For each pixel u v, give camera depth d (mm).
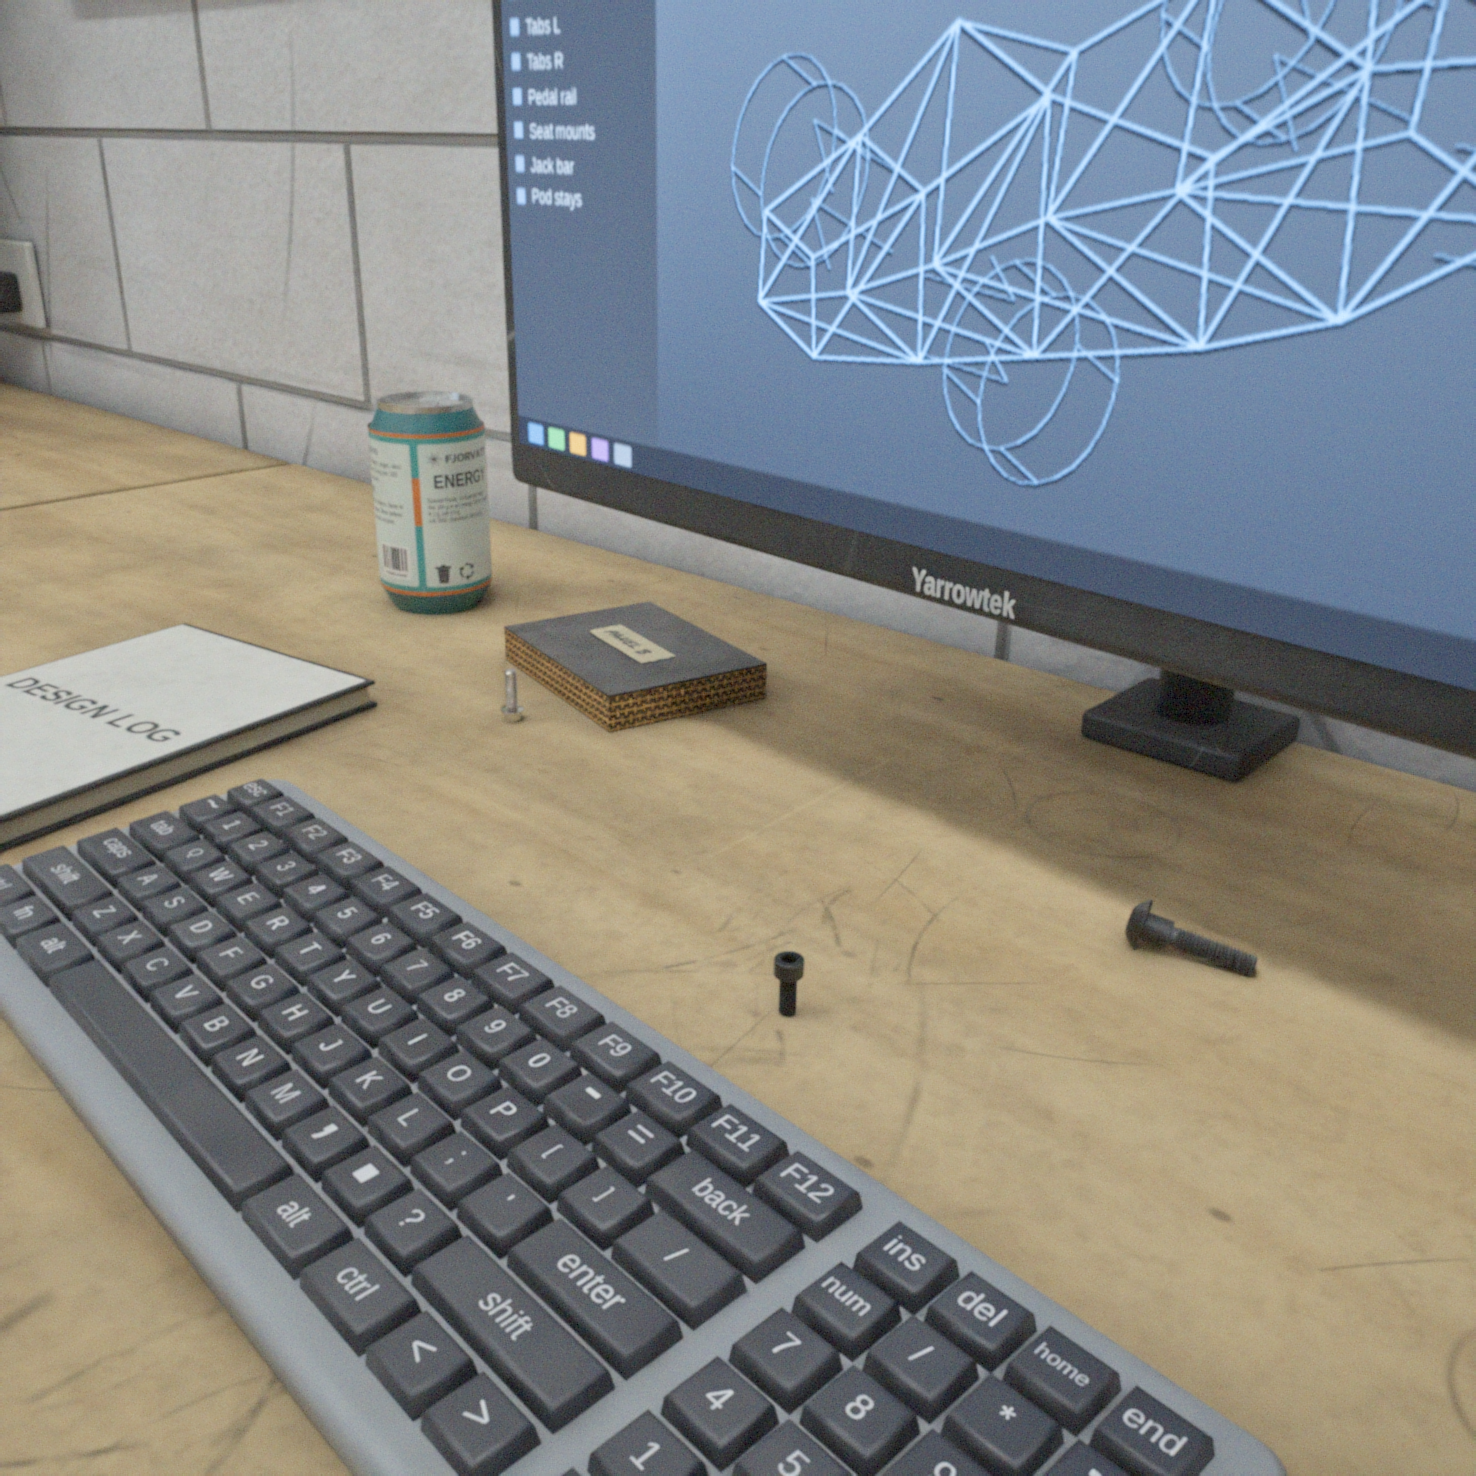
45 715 643
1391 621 382
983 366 456
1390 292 361
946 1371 295
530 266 613
